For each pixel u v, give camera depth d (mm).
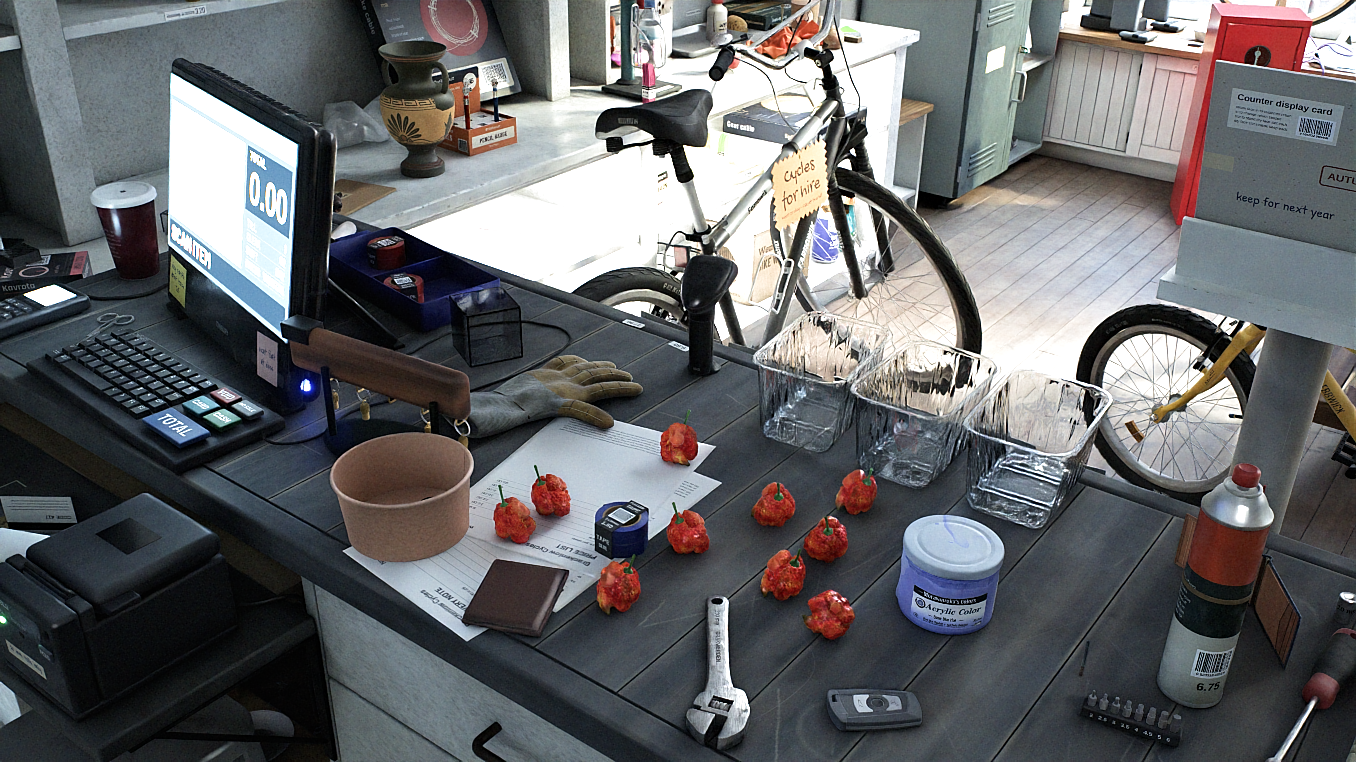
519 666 1158
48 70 2094
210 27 2606
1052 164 5380
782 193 2814
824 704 1120
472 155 2717
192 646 1331
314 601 1400
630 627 1211
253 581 1462
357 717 1440
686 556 1316
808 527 1367
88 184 2210
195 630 1327
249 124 1533
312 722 1929
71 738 1259
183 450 1453
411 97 2480
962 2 4475
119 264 1920
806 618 1187
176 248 1778
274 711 1924
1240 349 2668
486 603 1222
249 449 1494
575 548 1323
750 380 1671
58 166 2157
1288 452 1533
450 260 1930
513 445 1511
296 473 1448
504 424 1519
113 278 1939
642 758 1083
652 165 3048
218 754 1442
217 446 1466
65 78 2121
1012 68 4833
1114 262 4400
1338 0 4961
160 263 1995
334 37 2862
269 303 1550
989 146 4875
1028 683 1149
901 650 1188
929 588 1191
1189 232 1405
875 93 4033
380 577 1274
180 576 1297
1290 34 4353
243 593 1441
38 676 1266
